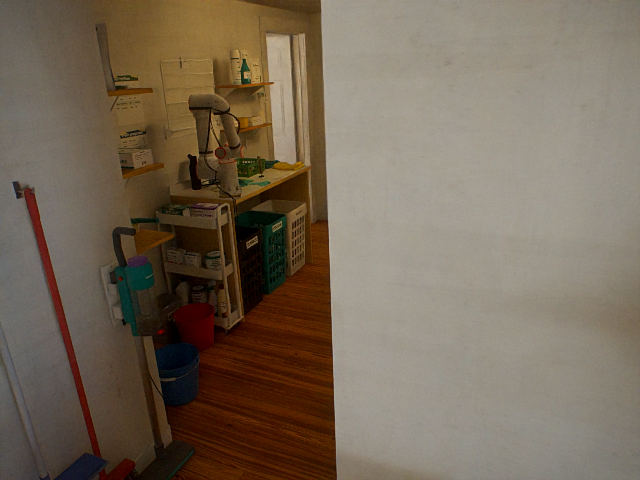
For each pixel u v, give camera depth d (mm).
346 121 538
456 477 639
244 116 4026
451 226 528
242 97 3969
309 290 3864
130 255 1980
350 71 517
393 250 567
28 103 1519
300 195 4207
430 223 537
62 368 1740
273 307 3614
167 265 3238
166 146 3221
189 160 3450
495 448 600
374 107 520
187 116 3379
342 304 622
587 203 466
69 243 1710
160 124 3148
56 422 1742
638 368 497
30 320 1606
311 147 5241
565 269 494
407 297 580
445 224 530
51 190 1624
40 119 1561
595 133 444
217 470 2163
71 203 1700
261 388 2705
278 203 4297
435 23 468
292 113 5100
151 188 3137
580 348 515
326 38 516
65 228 1689
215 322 3231
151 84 3038
